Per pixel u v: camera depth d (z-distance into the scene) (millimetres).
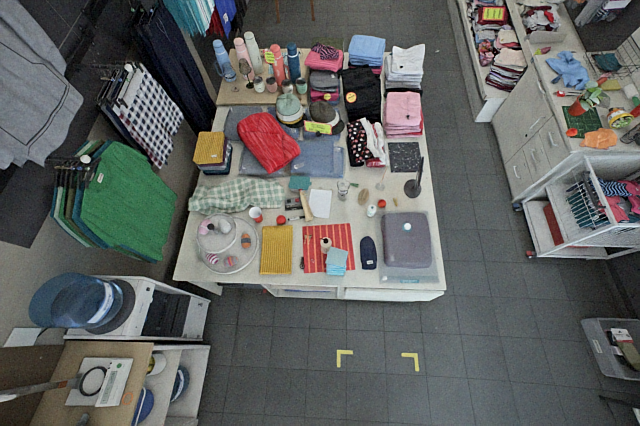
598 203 1942
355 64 2311
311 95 2214
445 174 2864
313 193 1976
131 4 1884
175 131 1947
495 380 2106
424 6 4036
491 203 2712
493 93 2857
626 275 2226
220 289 2409
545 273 2421
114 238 1435
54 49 1074
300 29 3919
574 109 2071
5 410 1244
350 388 2111
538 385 2089
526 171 2472
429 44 3699
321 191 1980
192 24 2047
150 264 2109
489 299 2345
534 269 2437
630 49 2258
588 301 2322
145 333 1772
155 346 1509
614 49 2393
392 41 3749
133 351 1441
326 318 2325
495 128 2972
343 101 2331
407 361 2174
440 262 1744
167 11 1864
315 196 1965
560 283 2383
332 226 1865
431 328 2267
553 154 2178
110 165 1394
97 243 1369
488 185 2795
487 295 2359
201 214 1936
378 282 1705
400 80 2263
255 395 2111
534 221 2463
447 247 2547
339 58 2192
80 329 1448
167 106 1842
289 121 2127
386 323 2293
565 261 2459
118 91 1498
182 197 2530
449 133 3080
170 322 1931
